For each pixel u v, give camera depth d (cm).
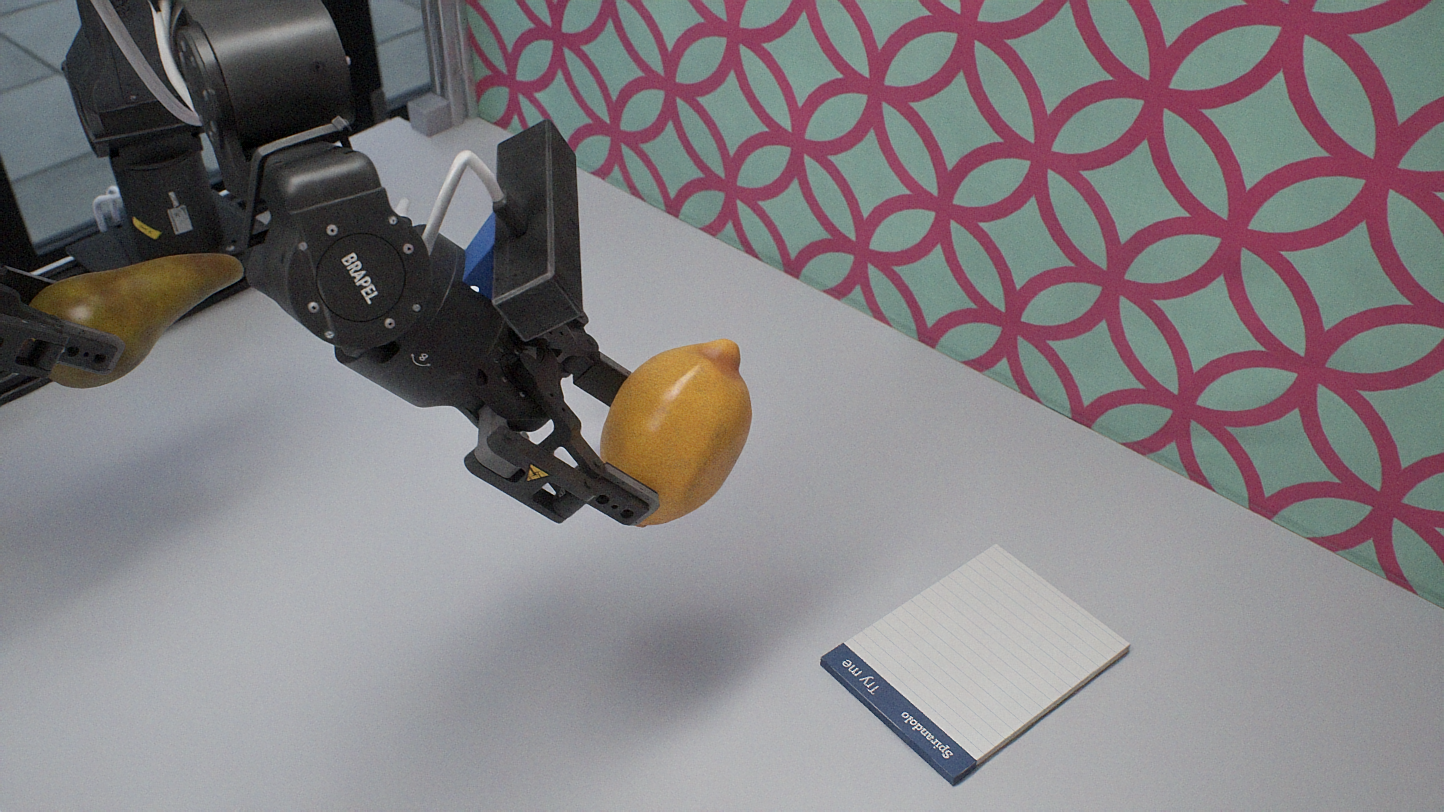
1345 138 74.4
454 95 127.5
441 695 78.3
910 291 102.4
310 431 95.8
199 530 88.3
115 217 117.9
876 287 104.7
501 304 57.1
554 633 81.9
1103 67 82.5
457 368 62.5
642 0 107.7
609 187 121.2
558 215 60.3
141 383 99.8
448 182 57.4
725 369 70.2
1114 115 83.5
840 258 105.9
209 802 72.8
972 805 72.9
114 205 117.2
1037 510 90.2
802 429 96.3
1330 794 73.6
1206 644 81.5
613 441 69.5
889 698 77.4
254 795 73.2
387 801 72.9
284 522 88.9
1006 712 76.7
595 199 119.6
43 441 94.8
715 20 103.2
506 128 128.9
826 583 85.1
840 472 92.9
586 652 80.8
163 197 102.6
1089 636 81.0
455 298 61.9
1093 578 85.5
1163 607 83.7
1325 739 76.4
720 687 78.8
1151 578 85.6
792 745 75.8
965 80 89.9
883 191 99.5
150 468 92.8
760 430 96.2
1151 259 86.5
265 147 54.1
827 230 105.5
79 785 73.6
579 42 115.5
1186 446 91.5
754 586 84.9
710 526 88.8
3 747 75.4
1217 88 78.1
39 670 79.5
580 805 72.8
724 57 104.4
